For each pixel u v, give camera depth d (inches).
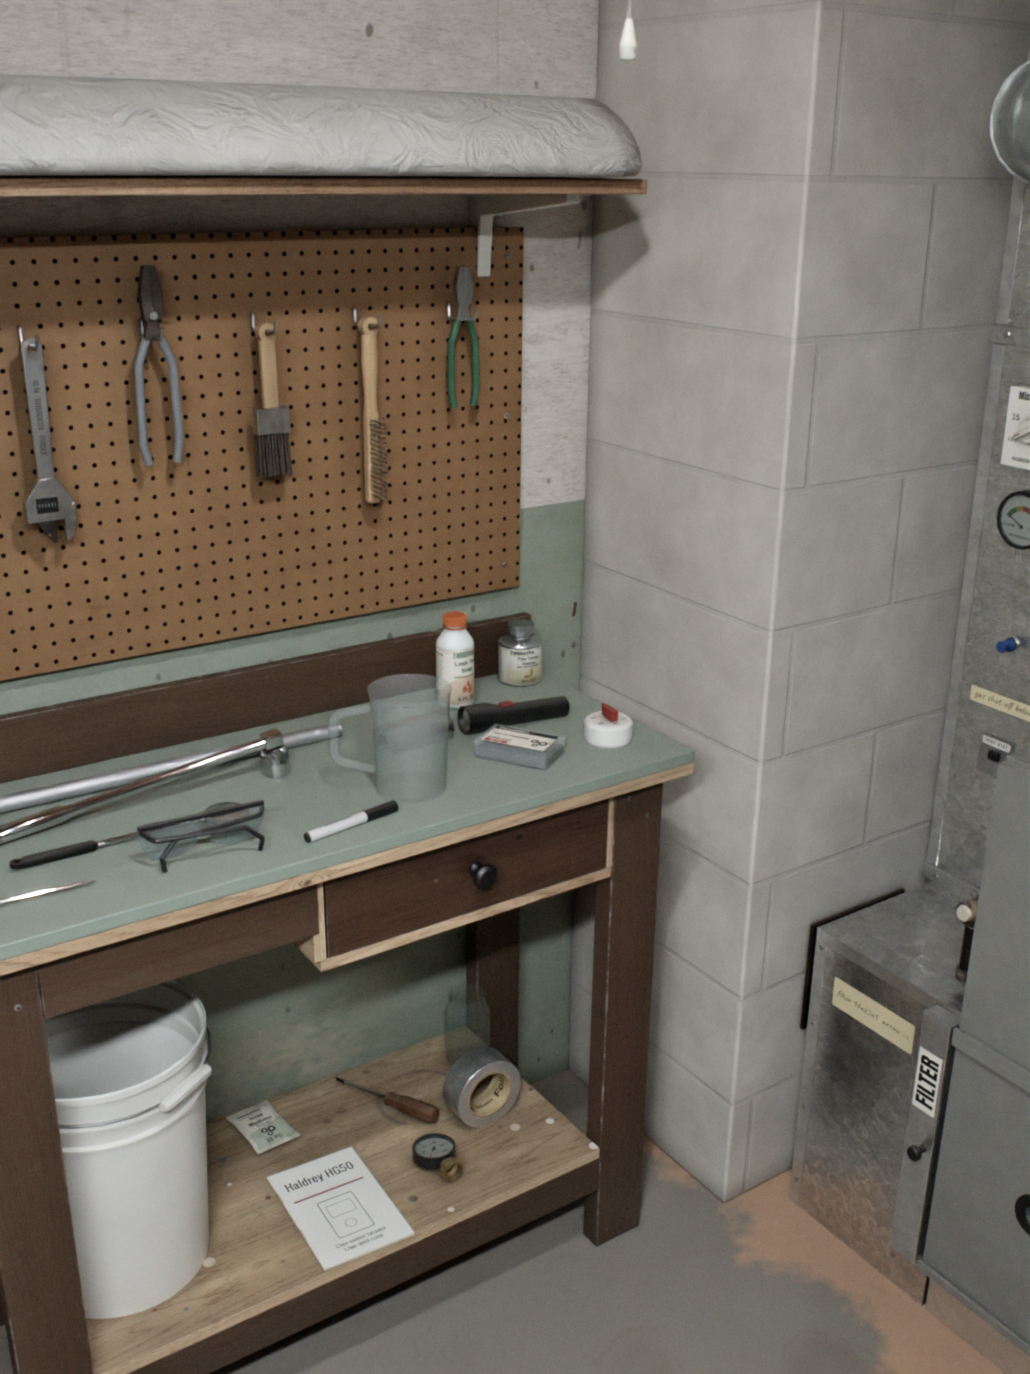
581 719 80.89
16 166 52.79
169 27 65.99
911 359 76.59
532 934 98.25
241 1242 76.55
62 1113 65.76
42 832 66.44
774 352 72.45
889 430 77.31
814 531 76.32
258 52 68.75
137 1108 67.01
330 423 76.29
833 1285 84.40
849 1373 78.11
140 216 67.95
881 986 80.62
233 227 70.76
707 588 80.56
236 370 72.28
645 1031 83.48
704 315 76.34
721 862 84.33
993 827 70.23
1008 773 68.80
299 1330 74.69
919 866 91.90
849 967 82.58
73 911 59.48
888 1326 81.37
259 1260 75.30
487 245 78.28
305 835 65.69
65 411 67.92
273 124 58.61
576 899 98.93
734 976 85.40
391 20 72.13
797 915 85.95
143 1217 69.59
